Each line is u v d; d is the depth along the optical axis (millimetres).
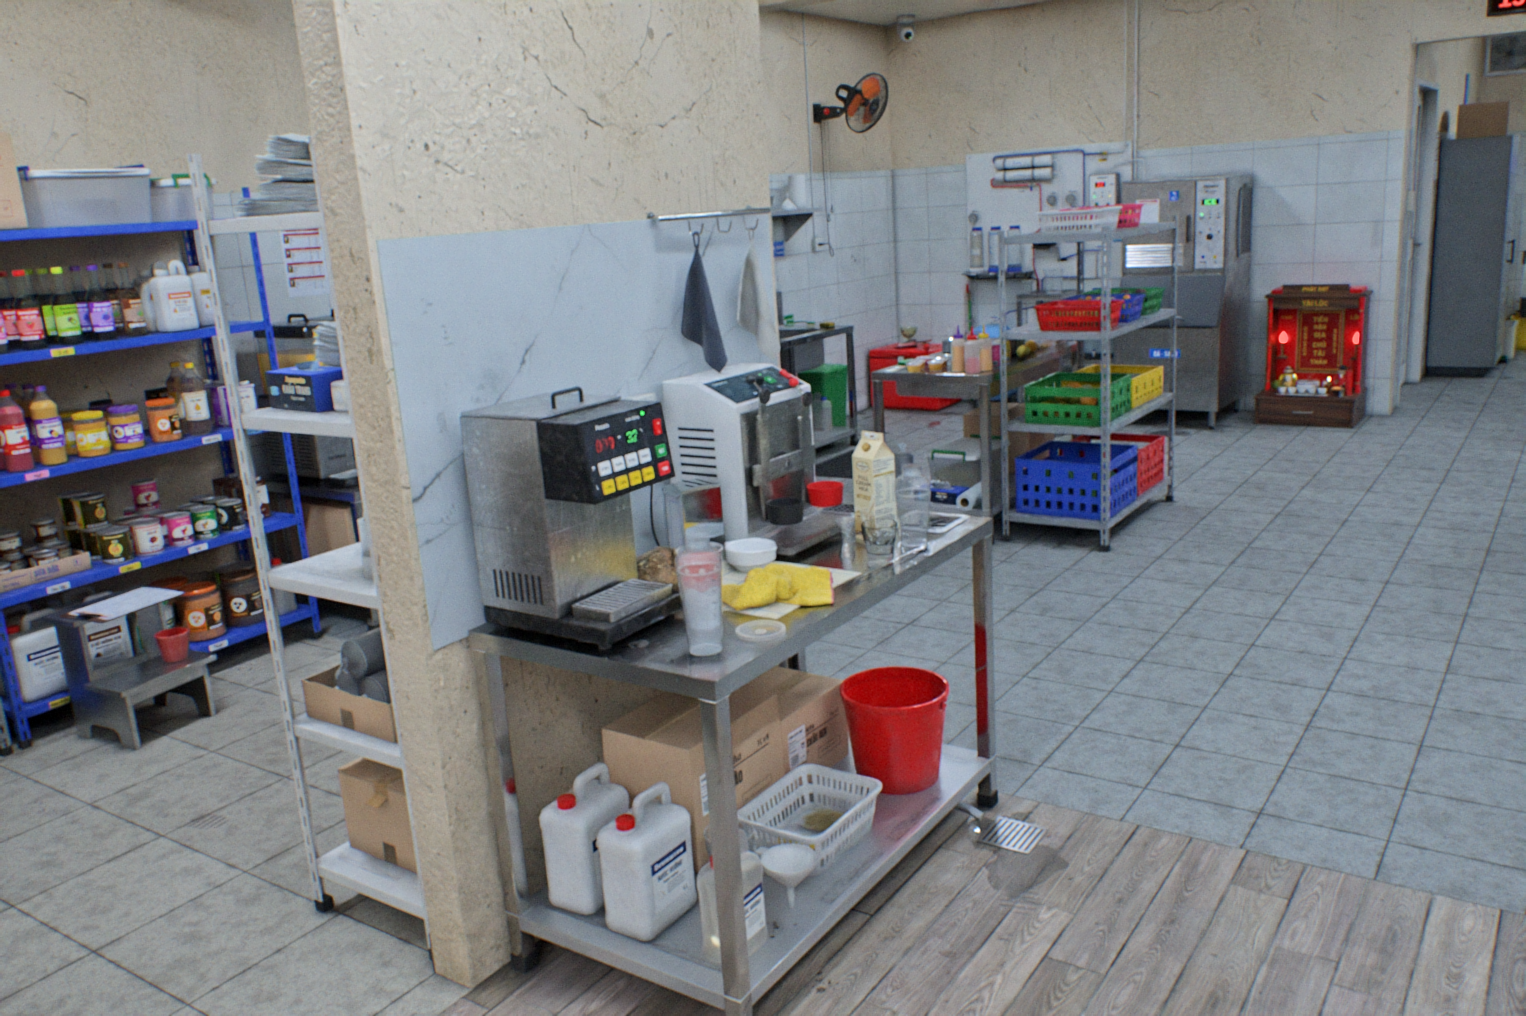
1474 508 5763
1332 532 5535
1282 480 6512
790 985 2598
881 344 9638
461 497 2506
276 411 2715
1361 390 7881
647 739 2782
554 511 2370
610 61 2767
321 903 2985
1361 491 6191
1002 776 3455
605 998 2596
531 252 2610
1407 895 2771
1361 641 4256
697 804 2755
